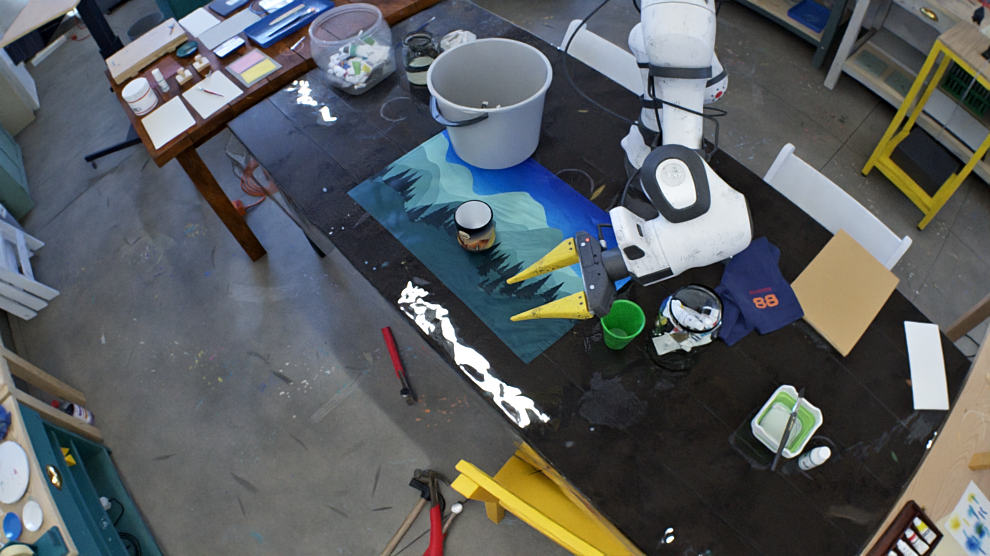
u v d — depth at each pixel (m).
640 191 1.367
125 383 2.029
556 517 1.307
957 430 1.022
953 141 2.108
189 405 1.972
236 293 2.194
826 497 0.981
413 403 1.866
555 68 1.603
